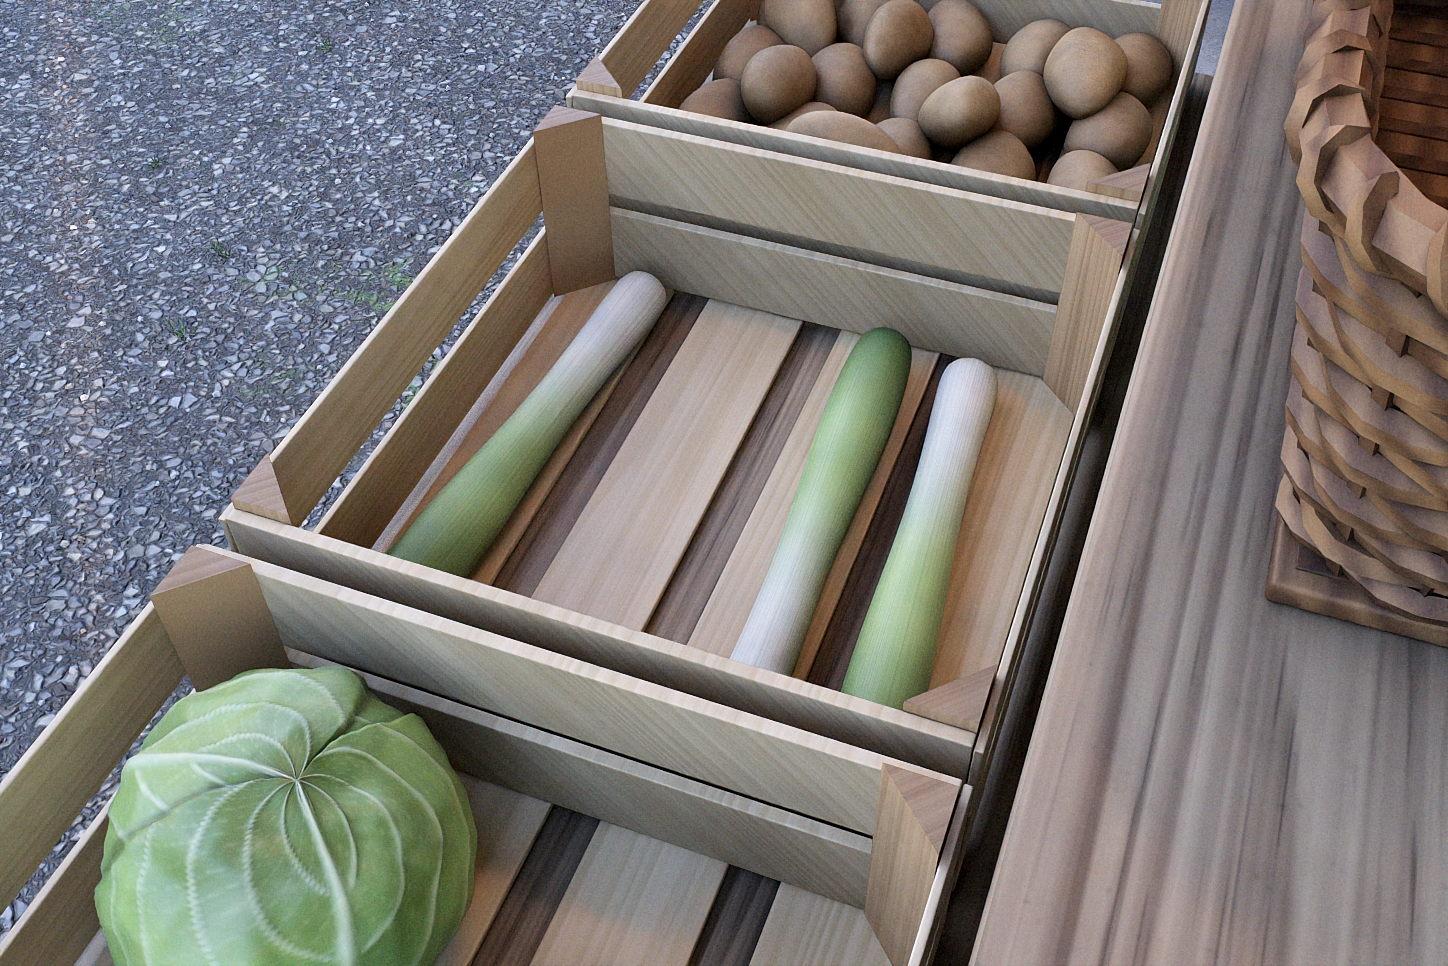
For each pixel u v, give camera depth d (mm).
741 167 836
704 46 1073
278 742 550
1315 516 269
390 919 540
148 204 2019
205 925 522
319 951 532
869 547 786
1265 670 268
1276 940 232
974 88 941
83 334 1831
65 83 2239
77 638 1501
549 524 801
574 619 599
